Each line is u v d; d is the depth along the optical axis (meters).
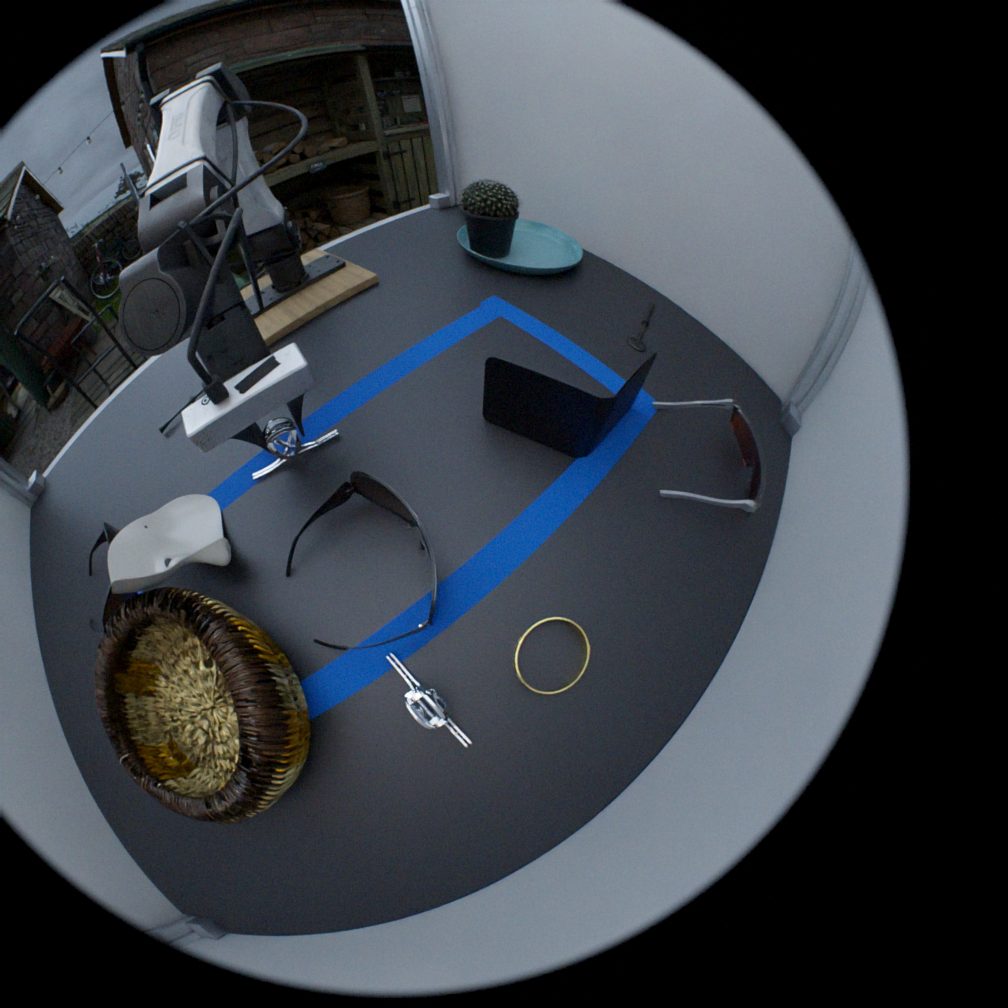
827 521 0.115
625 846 0.086
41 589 0.363
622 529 0.292
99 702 0.183
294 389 0.221
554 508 0.316
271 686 0.205
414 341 0.454
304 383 0.222
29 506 0.465
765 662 0.122
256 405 0.213
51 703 0.250
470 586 0.296
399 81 1.620
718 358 0.369
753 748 0.064
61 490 0.465
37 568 0.387
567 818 0.164
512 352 0.420
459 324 0.459
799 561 0.147
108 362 2.298
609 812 0.146
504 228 0.471
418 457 0.367
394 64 1.428
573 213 0.499
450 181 0.645
